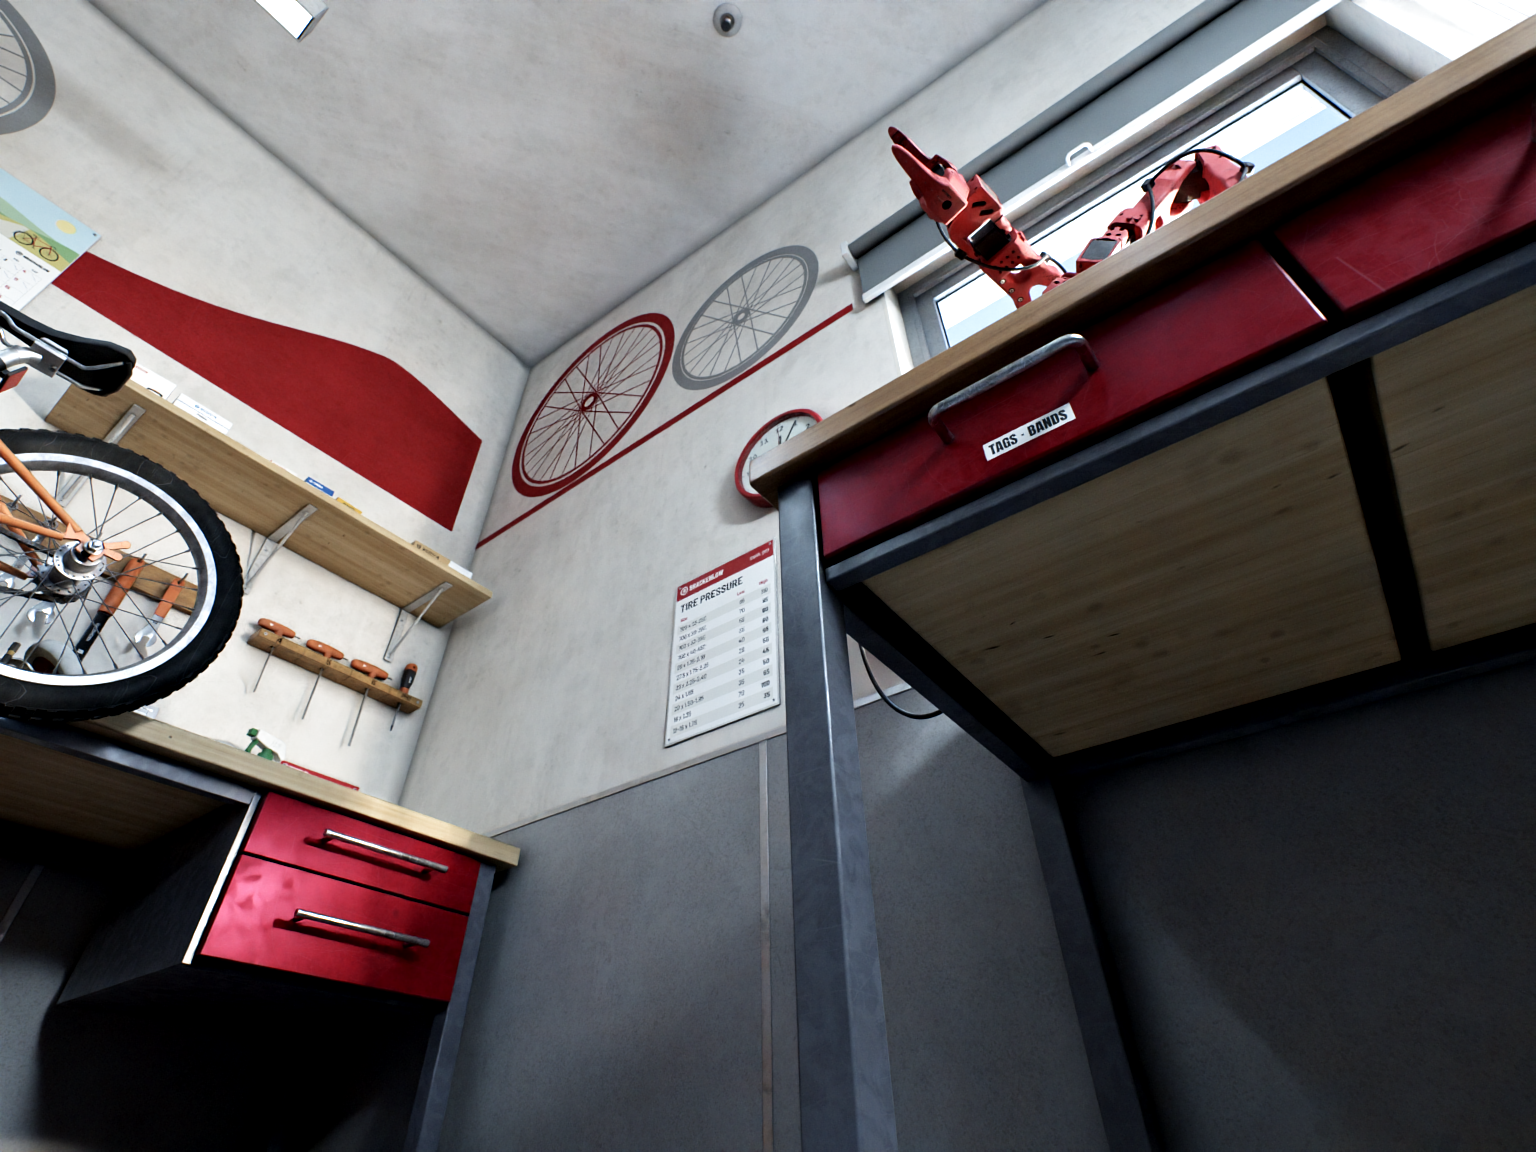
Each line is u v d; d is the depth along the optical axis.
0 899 1.400
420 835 1.455
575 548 2.199
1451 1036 0.683
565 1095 1.237
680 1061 1.141
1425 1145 0.659
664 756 1.512
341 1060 1.641
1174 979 0.826
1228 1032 0.777
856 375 1.782
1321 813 0.822
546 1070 1.287
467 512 2.694
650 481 2.130
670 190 2.662
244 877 1.210
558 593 2.123
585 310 3.074
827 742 0.555
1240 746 0.902
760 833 1.266
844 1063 0.431
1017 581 0.688
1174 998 0.818
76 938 1.459
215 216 2.366
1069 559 0.665
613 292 2.999
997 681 0.818
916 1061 0.942
